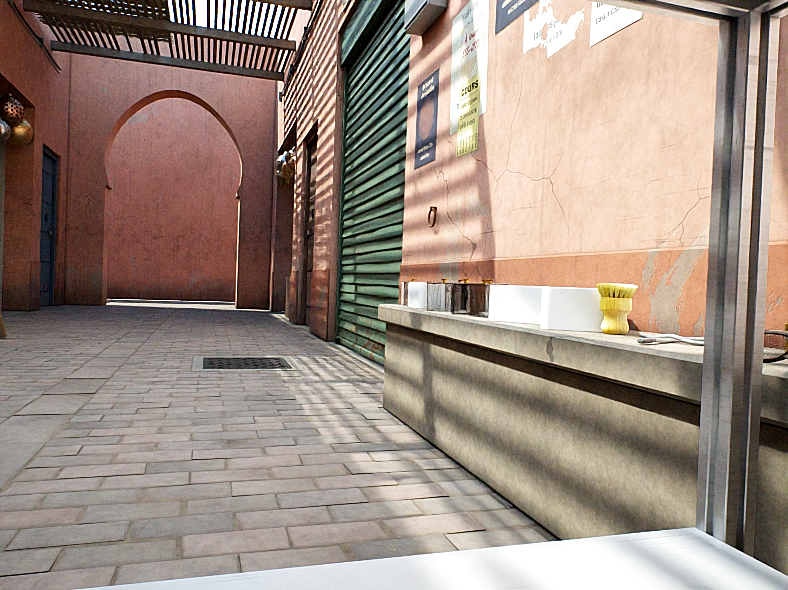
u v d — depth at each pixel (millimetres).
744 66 690
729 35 714
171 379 2987
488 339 1513
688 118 1298
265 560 1112
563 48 1773
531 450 1356
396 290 3615
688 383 883
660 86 1382
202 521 1277
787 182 1070
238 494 1446
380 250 3955
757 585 596
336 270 5120
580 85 1685
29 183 7349
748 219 694
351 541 1216
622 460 1061
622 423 1064
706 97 1252
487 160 2239
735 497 700
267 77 8793
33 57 7213
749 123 690
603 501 1108
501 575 597
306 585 563
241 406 2435
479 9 2346
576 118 1698
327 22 5558
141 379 2959
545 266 1808
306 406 2476
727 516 697
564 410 1237
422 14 2755
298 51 7202
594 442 1139
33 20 7166
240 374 3248
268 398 2609
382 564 610
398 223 3610
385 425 2208
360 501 1431
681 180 1312
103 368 3262
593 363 1100
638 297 1414
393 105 3770
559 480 1247
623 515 1054
